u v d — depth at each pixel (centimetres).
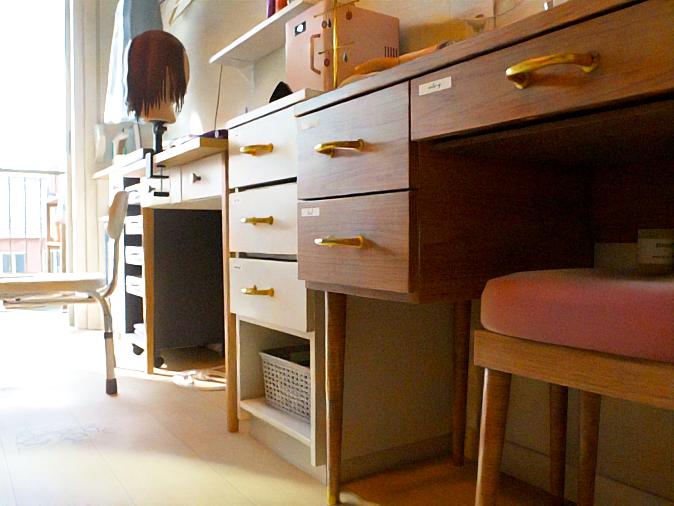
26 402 182.3
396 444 129.7
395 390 129.2
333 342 110.3
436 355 135.6
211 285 239.6
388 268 87.9
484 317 79.2
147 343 219.3
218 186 155.9
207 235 238.2
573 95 61.3
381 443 127.4
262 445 144.9
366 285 92.7
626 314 61.5
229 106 249.8
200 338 237.6
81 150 324.1
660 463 99.8
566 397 108.4
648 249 79.8
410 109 83.5
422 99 80.9
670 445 98.3
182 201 181.8
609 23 57.7
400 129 85.0
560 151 86.1
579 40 60.6
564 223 103.0
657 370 60.4
